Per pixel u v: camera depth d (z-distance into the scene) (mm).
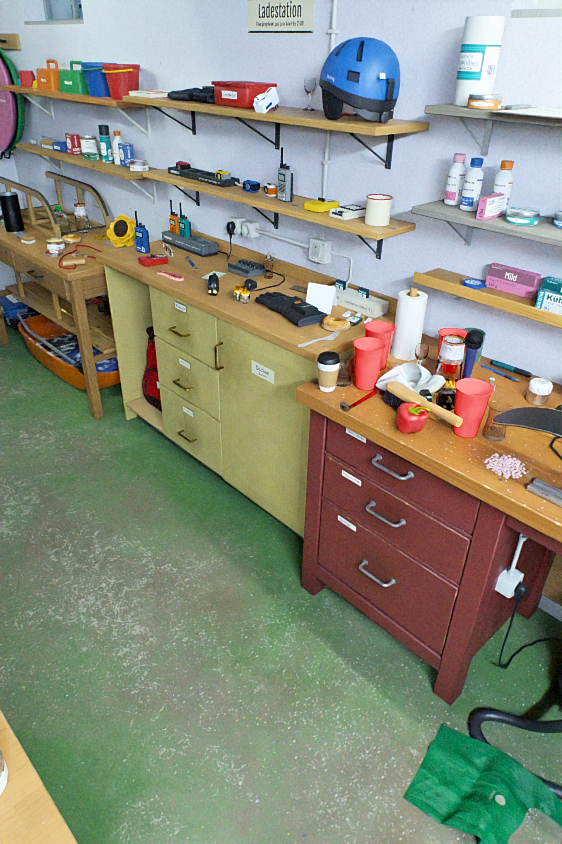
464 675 1806
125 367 3059
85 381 3111
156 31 2586
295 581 2263
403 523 1700
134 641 2021
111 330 3298
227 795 1612
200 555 2369
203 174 2542
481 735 1736
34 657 1961
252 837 1528
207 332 2298
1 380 3556
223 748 1720
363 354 1683
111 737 1740
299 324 2027
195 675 1917
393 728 1781
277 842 1519
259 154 2398
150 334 2920
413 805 1600
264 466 2336
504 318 1874
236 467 2497
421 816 1578
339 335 1987
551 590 2065
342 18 1914
